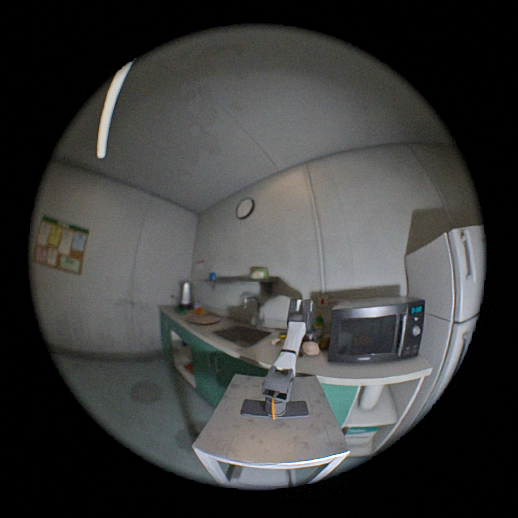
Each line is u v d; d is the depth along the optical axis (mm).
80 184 592
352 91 352
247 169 1494
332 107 584
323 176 1148
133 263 1445
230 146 1140
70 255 582
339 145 974
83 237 771
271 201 1491
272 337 925
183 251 2203
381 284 721
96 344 675
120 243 1286
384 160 736
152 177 1375
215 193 1955
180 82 347
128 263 1378
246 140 1074
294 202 1308
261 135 1013
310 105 626
